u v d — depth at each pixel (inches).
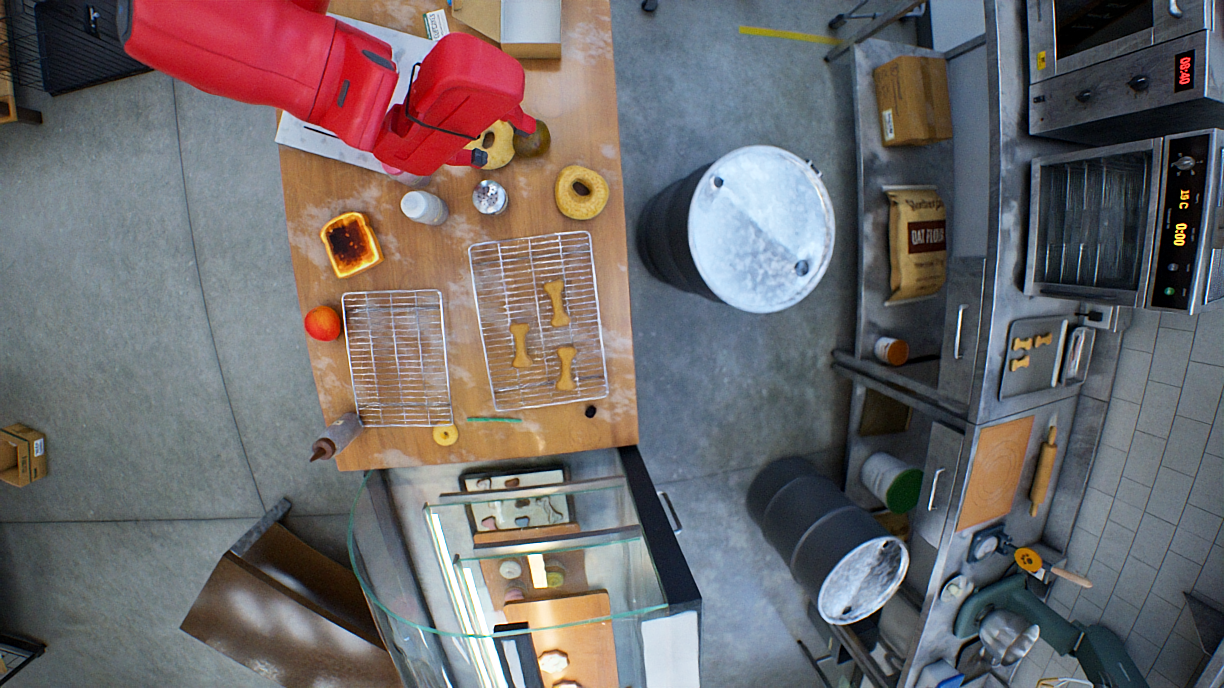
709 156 68.29
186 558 65.46
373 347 31.80
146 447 60.37
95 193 51.19
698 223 41.60
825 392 81.06
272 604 52.72
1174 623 35.45
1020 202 40.07
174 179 53.71
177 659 69.06
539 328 33.82
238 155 55.20
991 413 45.29
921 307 71.02
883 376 64.20
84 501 59.52
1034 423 47.65
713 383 76.26
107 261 53.60
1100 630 42.94
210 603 50.93
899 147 64.19
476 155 16.91
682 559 23.07
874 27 54.24
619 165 32.38
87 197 51.00
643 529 26.46
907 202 62.39
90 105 48.37
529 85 30.03
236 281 58.82
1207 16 20.86
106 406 57.63
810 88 68.71
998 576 53.69
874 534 55.84
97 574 62.41
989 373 43.84
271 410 63.73
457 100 12.20
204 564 66.36
